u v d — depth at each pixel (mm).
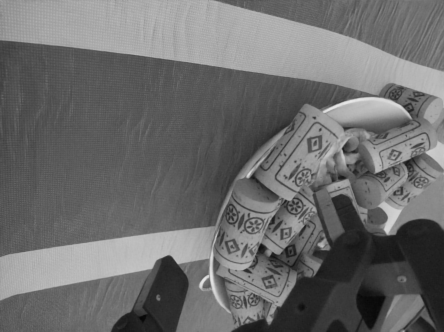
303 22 203
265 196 157
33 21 136
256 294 193
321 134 149
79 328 239
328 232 110
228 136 219
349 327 83
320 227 217
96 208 197
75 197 186
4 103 145
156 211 221
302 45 211
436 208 464
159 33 165
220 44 184
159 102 183
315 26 208
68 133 167
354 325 85
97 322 245
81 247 206
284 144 155
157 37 166
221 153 223
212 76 191
